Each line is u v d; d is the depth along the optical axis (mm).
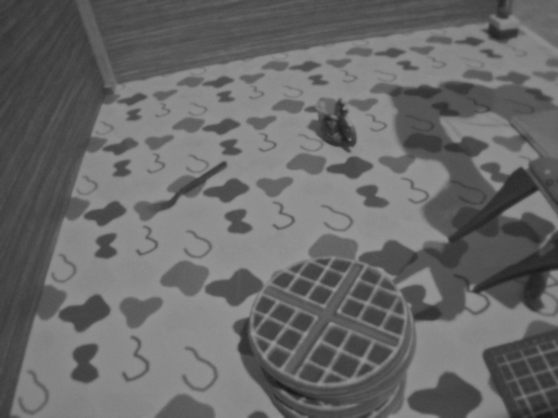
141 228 891
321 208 865
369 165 943
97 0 1252
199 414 594
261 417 581
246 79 1316
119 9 1278
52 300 779
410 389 581
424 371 596
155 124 1192
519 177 487
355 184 904
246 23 1354
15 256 729
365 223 820
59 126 999
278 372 464
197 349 671
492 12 1412
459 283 694
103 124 1235
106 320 732
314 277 554
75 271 825
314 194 898
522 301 652
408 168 919
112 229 900
